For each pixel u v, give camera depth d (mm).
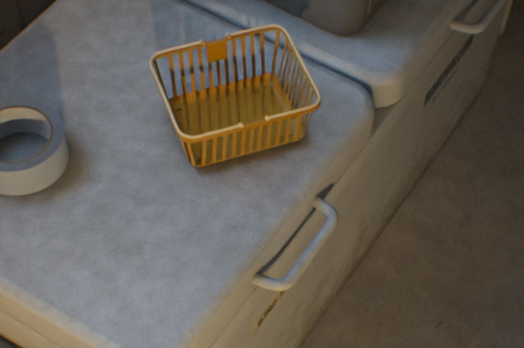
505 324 1664
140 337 1155
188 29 1433
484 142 1879
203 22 1441
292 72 1317
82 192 1269
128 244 1226
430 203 1799
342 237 1534
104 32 1426
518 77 1972
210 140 1316
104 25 1434
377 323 1660
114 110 1346
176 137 1322
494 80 1967
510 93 1949
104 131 1325
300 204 1271
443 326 1659
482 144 1877
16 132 1320
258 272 1238
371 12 1433
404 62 1406
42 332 1208
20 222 1242
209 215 1252
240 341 1322
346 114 1349
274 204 1264
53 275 1200
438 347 1637
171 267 1209
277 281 1225
